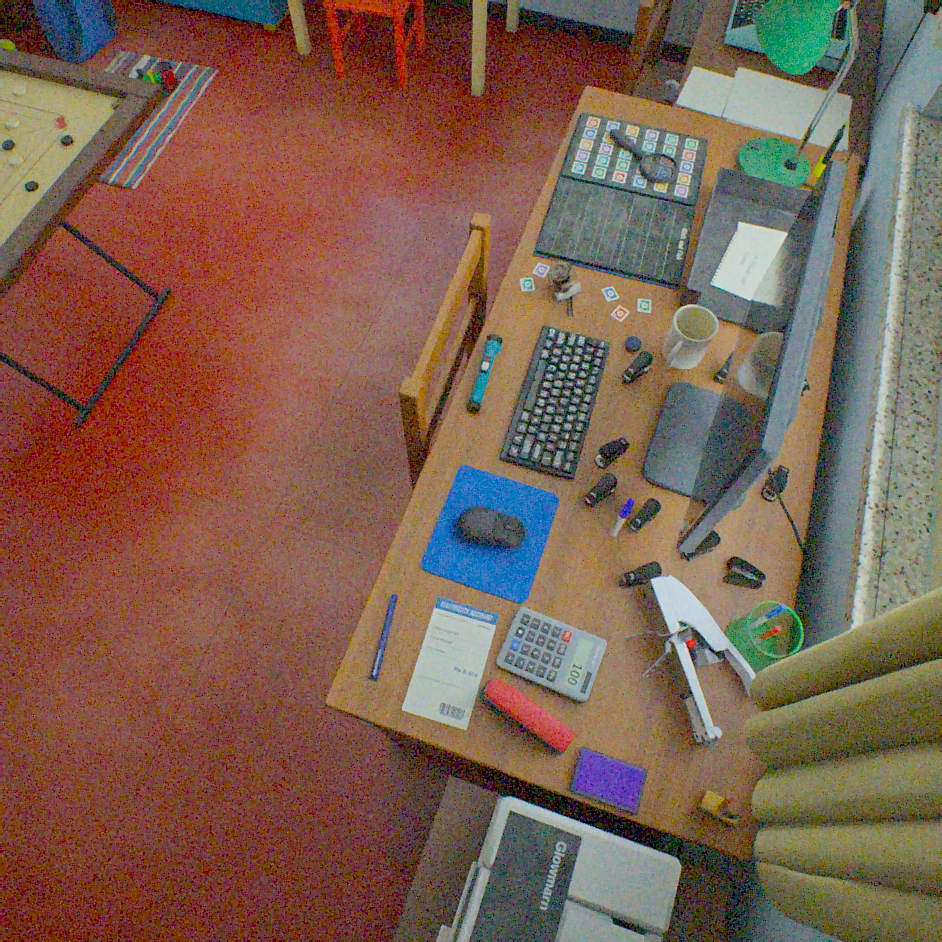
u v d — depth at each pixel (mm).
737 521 1180
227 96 2719
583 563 1145
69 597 1868
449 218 2458
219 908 1568
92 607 1857
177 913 1562
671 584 1078
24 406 2115
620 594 1124
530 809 901
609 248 1415
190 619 1849
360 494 2008
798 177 1496
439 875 996
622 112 1607
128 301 2288
